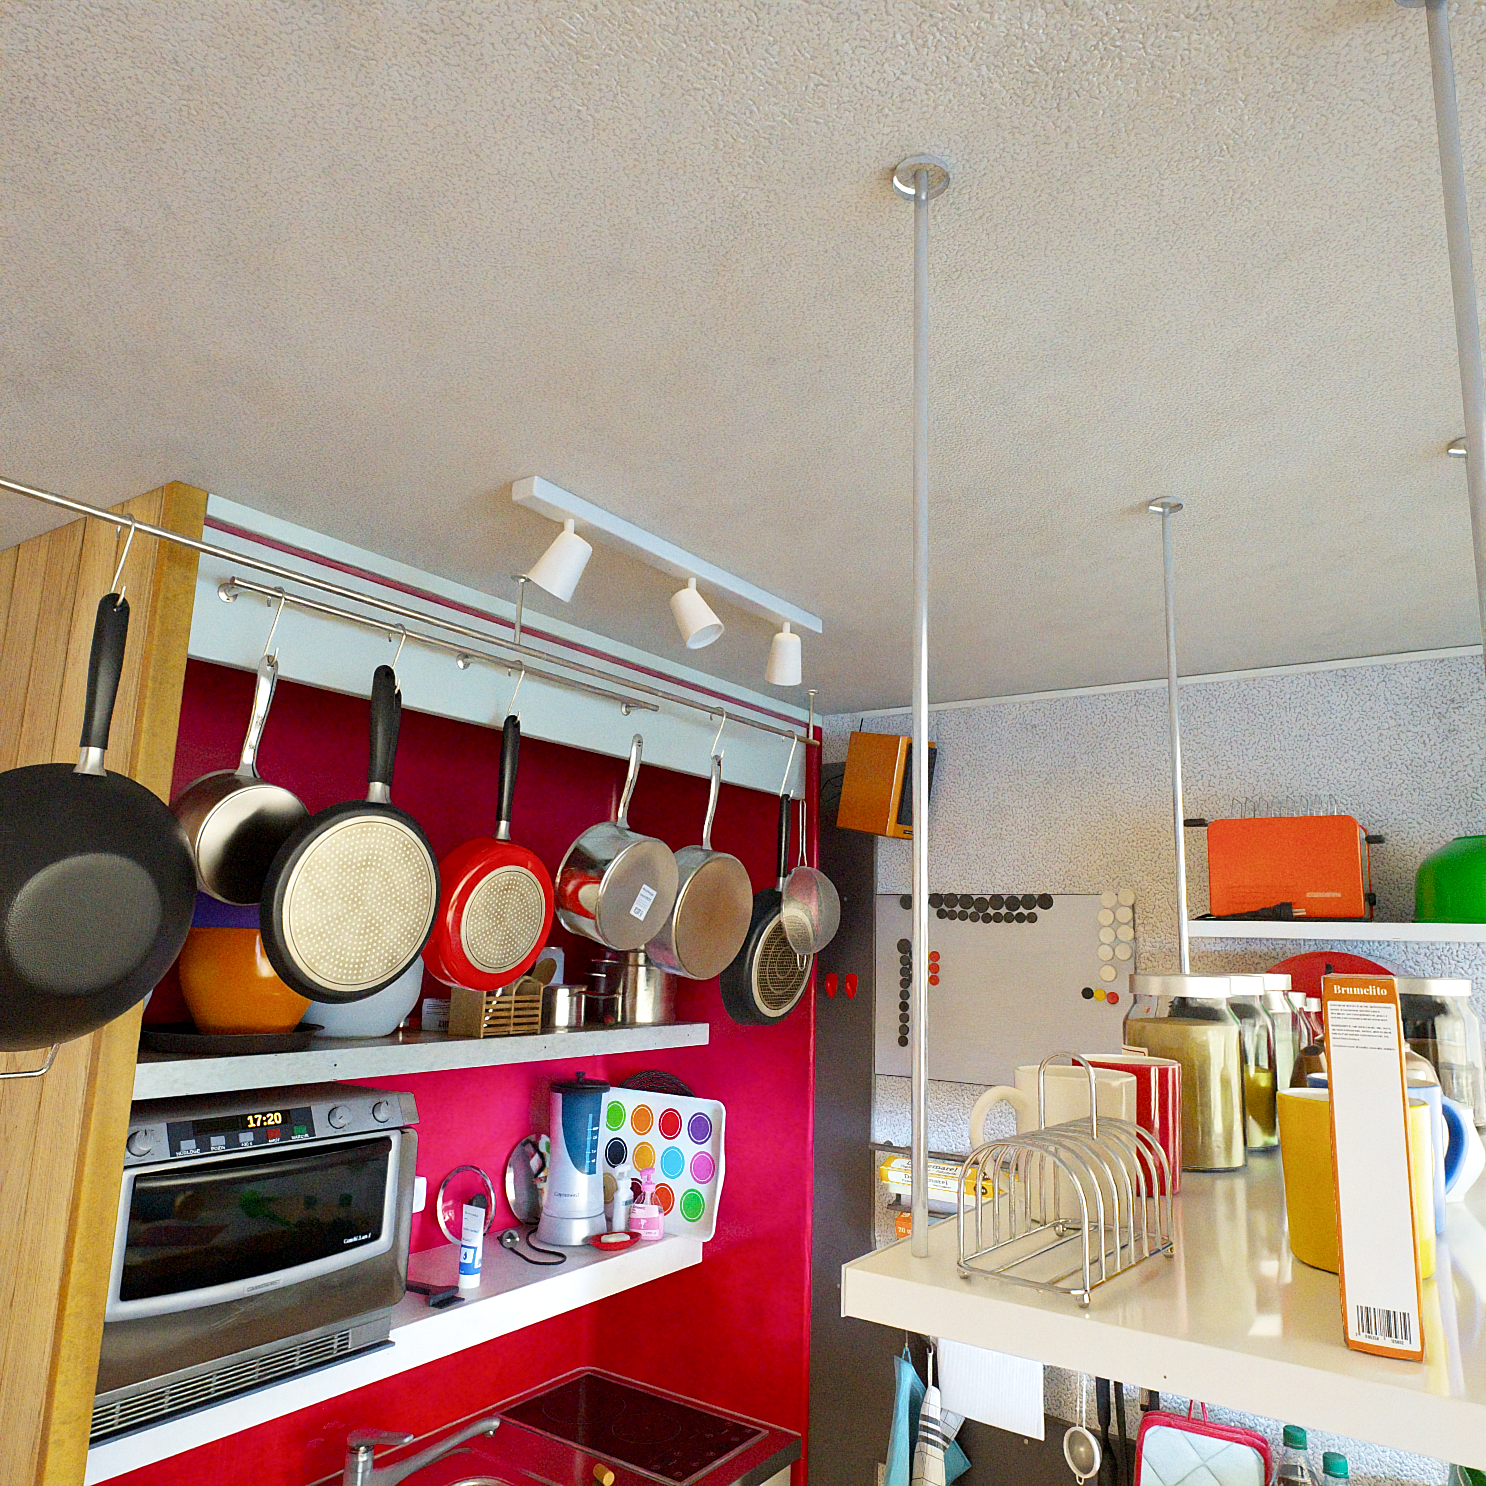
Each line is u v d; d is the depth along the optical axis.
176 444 1.230
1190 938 2.040
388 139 0.748
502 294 0.925
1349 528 1.373
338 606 1.542
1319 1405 0.476
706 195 0.795
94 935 1.078
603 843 1.761
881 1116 2.330
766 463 1.235
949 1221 0.721
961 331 0.960
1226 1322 0.537
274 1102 1.659
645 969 2.489
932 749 2.328
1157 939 2.073
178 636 1.314
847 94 0.697
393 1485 1.945
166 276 0.913
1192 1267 0.630
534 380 1.066
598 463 1.248
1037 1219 0.722
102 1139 1.200
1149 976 0.954
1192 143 0.731
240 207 0.823
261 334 0.998
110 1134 1.208
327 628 1.525
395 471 1.285
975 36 0.650
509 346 1.006
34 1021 1.068
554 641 1.889
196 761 1.957
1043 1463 2.027
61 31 0.666
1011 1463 2.059
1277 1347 0.505
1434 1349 0.508
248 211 0.827
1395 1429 0.459
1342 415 1.089
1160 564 1.518
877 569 1.571
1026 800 2.263
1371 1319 0.499
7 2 0.646
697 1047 2.606
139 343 1.019
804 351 1.000
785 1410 2.326
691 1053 2.613
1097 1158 0.601
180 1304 1.441
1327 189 0.770
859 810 2.350
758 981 2.094
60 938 1.054
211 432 1.198
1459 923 1.596
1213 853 1.900
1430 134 0.717
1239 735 2.049
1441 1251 0.681
